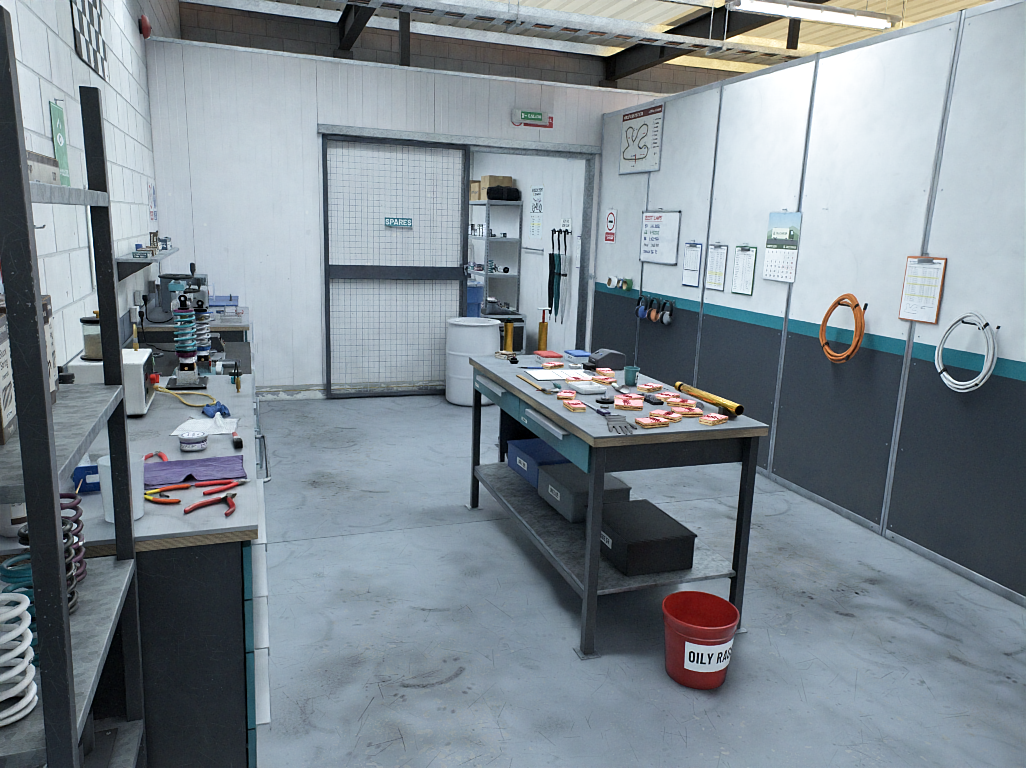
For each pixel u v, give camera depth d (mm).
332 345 6611
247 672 1747
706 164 5477
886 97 3955
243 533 1670
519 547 3740
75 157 3132
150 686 1675
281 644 2830
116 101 4244
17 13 2422
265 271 6302
